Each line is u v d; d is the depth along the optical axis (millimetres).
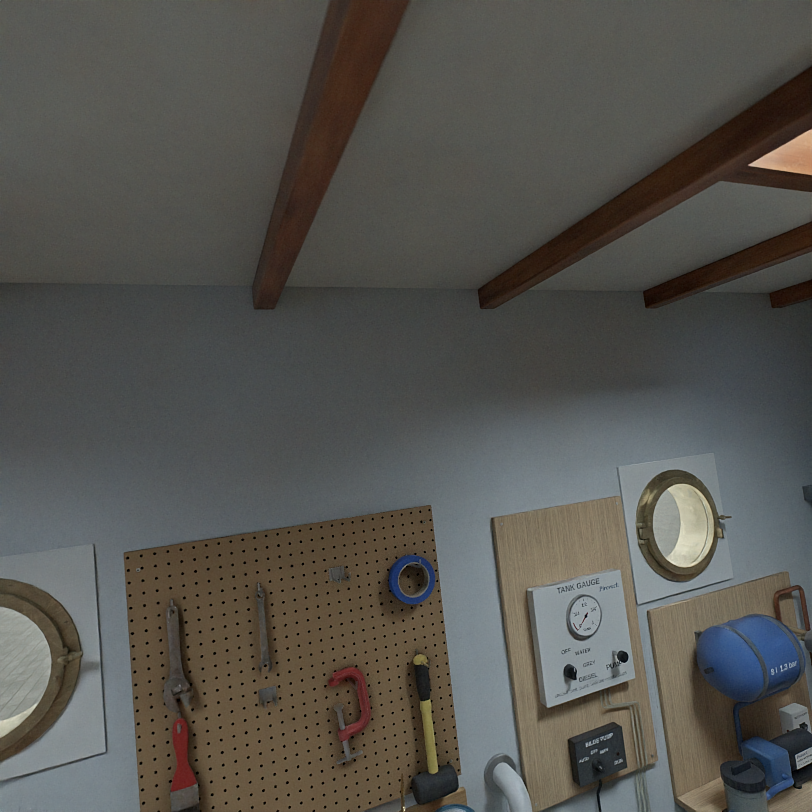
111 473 1128
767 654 1468
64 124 643
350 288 1375
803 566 1876
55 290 1130
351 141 742
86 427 1121
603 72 657
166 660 1104
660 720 1572
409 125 721
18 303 1102
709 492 1734
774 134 736
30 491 1071
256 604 1180
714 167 819
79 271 1084
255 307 1261
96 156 712
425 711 1257
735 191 1050
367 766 1227
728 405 1834
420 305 1444
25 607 1020
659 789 1542
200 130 682
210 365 1227
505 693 1400
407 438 1384
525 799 1269
